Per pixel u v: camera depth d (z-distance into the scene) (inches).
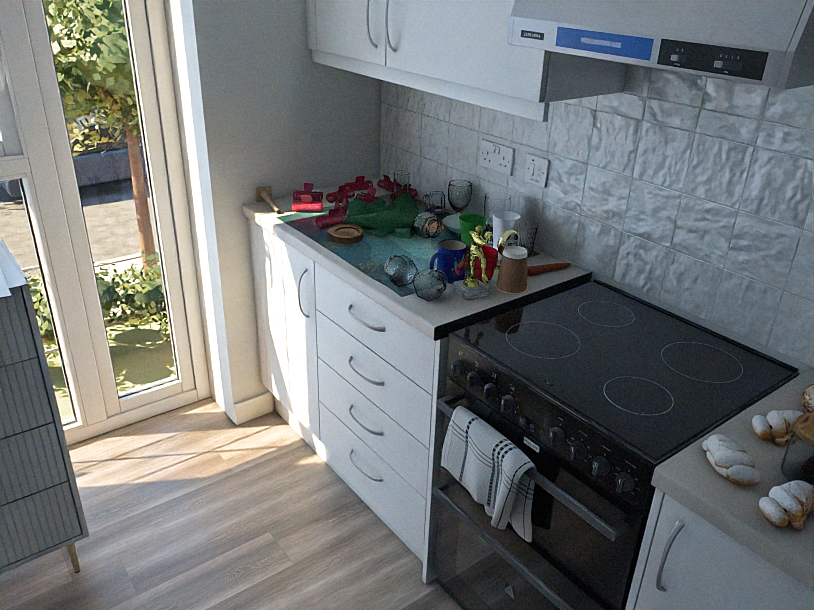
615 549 56.63
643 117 69.55
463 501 73.03
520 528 63.70
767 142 60.44
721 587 48.48
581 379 60.60
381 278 76.38
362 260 80.61
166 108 94.34
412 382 74.19
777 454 51.27
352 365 84.20
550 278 77.83
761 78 42.32
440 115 94.04
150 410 110.79
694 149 66.02
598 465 54.46
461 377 67.64
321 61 93.00
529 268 77.56
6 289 61.45
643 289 74.80
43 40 83.01
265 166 96.66
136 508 93.51
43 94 85.18
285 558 86.67
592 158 75.75
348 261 80.23
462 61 70.50
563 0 52.84
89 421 105.07
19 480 73.38
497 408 64.34
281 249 91.90
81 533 80.73
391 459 82.38
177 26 88.00
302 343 94.20
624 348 65.62
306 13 91.62
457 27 69.83
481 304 71.58
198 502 94.86
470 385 65.39
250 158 94.82
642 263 74.04
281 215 93.27
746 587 46.82
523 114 66.76
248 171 95.38
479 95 70.85
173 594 81.39
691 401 58.10
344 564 86.12
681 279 70.75
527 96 64.80
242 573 84.40
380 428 82.59
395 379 76.88
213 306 104.56
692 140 65.93
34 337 68.59
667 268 71.73
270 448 105.49
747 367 63.24
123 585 82.30
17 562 76.76
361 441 87.51
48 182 88.88
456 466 67.63
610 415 55.98
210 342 110.18
